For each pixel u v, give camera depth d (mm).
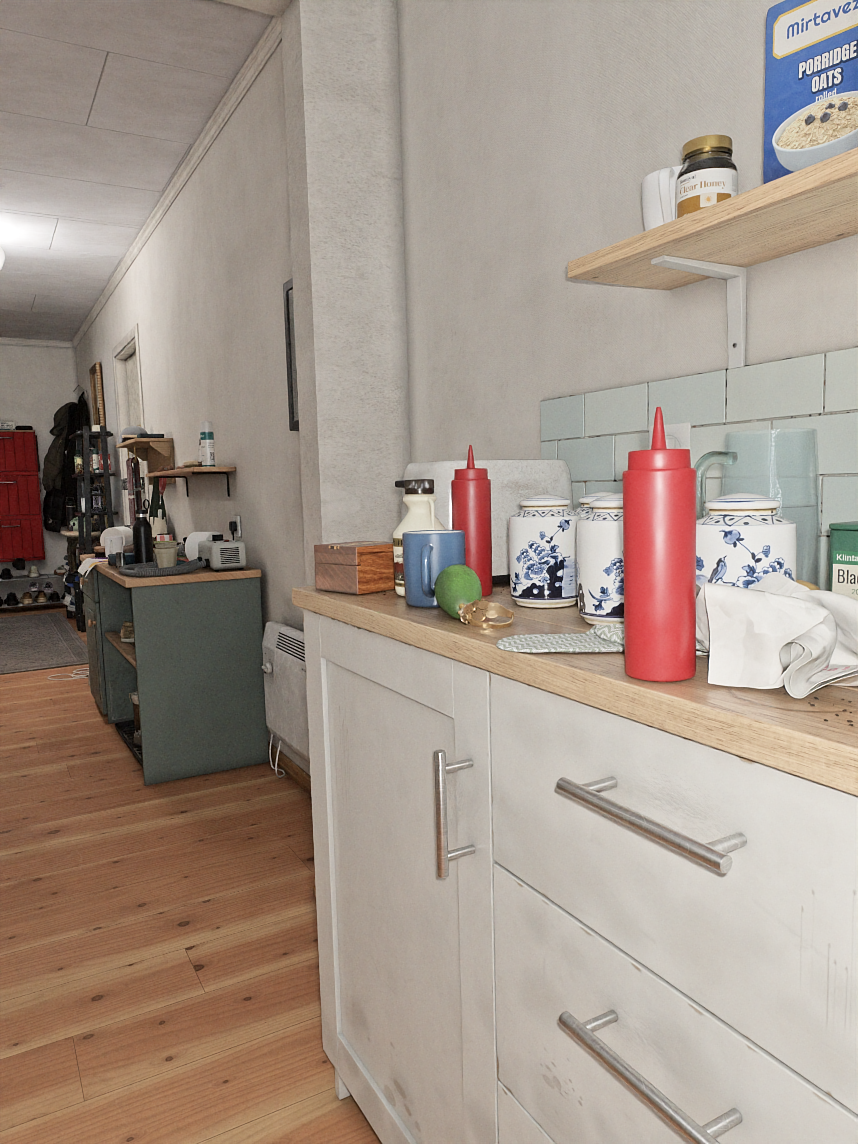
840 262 970
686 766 594
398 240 1899
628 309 1284
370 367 1891
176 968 1773
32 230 4351
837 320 979
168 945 1863
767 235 942
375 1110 1183
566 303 1413
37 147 3315
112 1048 1523
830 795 493
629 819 588
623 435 1304
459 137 1666
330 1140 1294
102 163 3494
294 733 2630
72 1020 1607
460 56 1640
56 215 4133
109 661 3648
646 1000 652
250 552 3183
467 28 1610
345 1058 1277
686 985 612
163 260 4110
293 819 2553
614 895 677
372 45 1828
